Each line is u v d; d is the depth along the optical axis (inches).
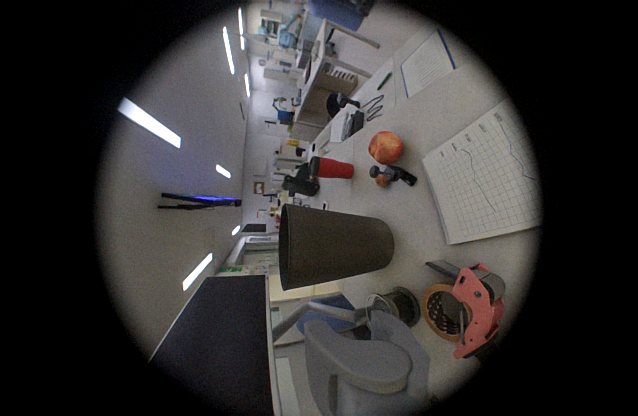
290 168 67.29
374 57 71.29
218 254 133.90
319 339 4.63
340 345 4.23
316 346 4.38
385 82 27.78
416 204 13.03
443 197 10.04
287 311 84.21
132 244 37.05
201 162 91.11
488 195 7.19
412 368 2.94
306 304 18.49
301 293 164.93
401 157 14.61
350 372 3.17
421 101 11.81
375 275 18.03
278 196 95.03
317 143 68.69
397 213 15.20
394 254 15.36
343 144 26.75
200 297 13.85
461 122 8.83
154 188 48.08
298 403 37.57
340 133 47.58
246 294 15.70
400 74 23.78
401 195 14.72
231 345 9.14
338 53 116.08
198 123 79.10
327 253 11.57
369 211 19.69
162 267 52.53
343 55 107.04
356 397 2.70
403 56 22.39
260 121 261.37
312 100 106.10
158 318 45.08
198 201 54.70
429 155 11.02
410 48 20.61
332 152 31.40
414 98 12.47
